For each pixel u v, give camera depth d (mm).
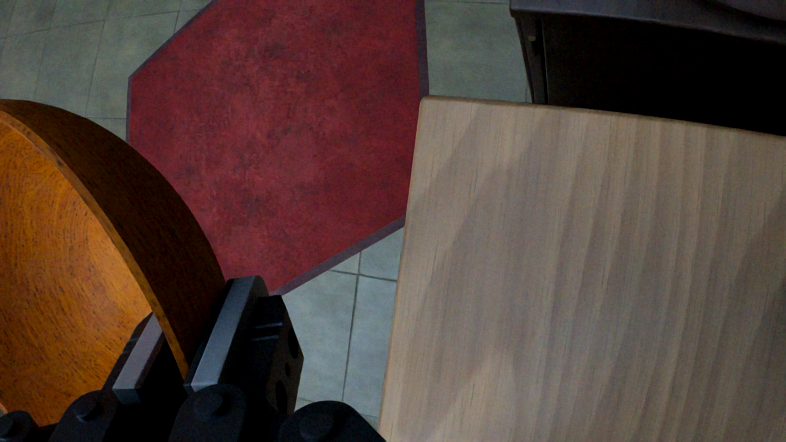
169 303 93
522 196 305
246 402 79
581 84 636
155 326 104
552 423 292
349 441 69
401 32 1257
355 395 1252
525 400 298
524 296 302
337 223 1281
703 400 265
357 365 1254
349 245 1269
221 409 77
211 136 1402
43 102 1653
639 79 569
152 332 102
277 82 1350
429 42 1241
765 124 624
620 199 288
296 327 1306
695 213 274
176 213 109
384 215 1247
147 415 89
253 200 1352
